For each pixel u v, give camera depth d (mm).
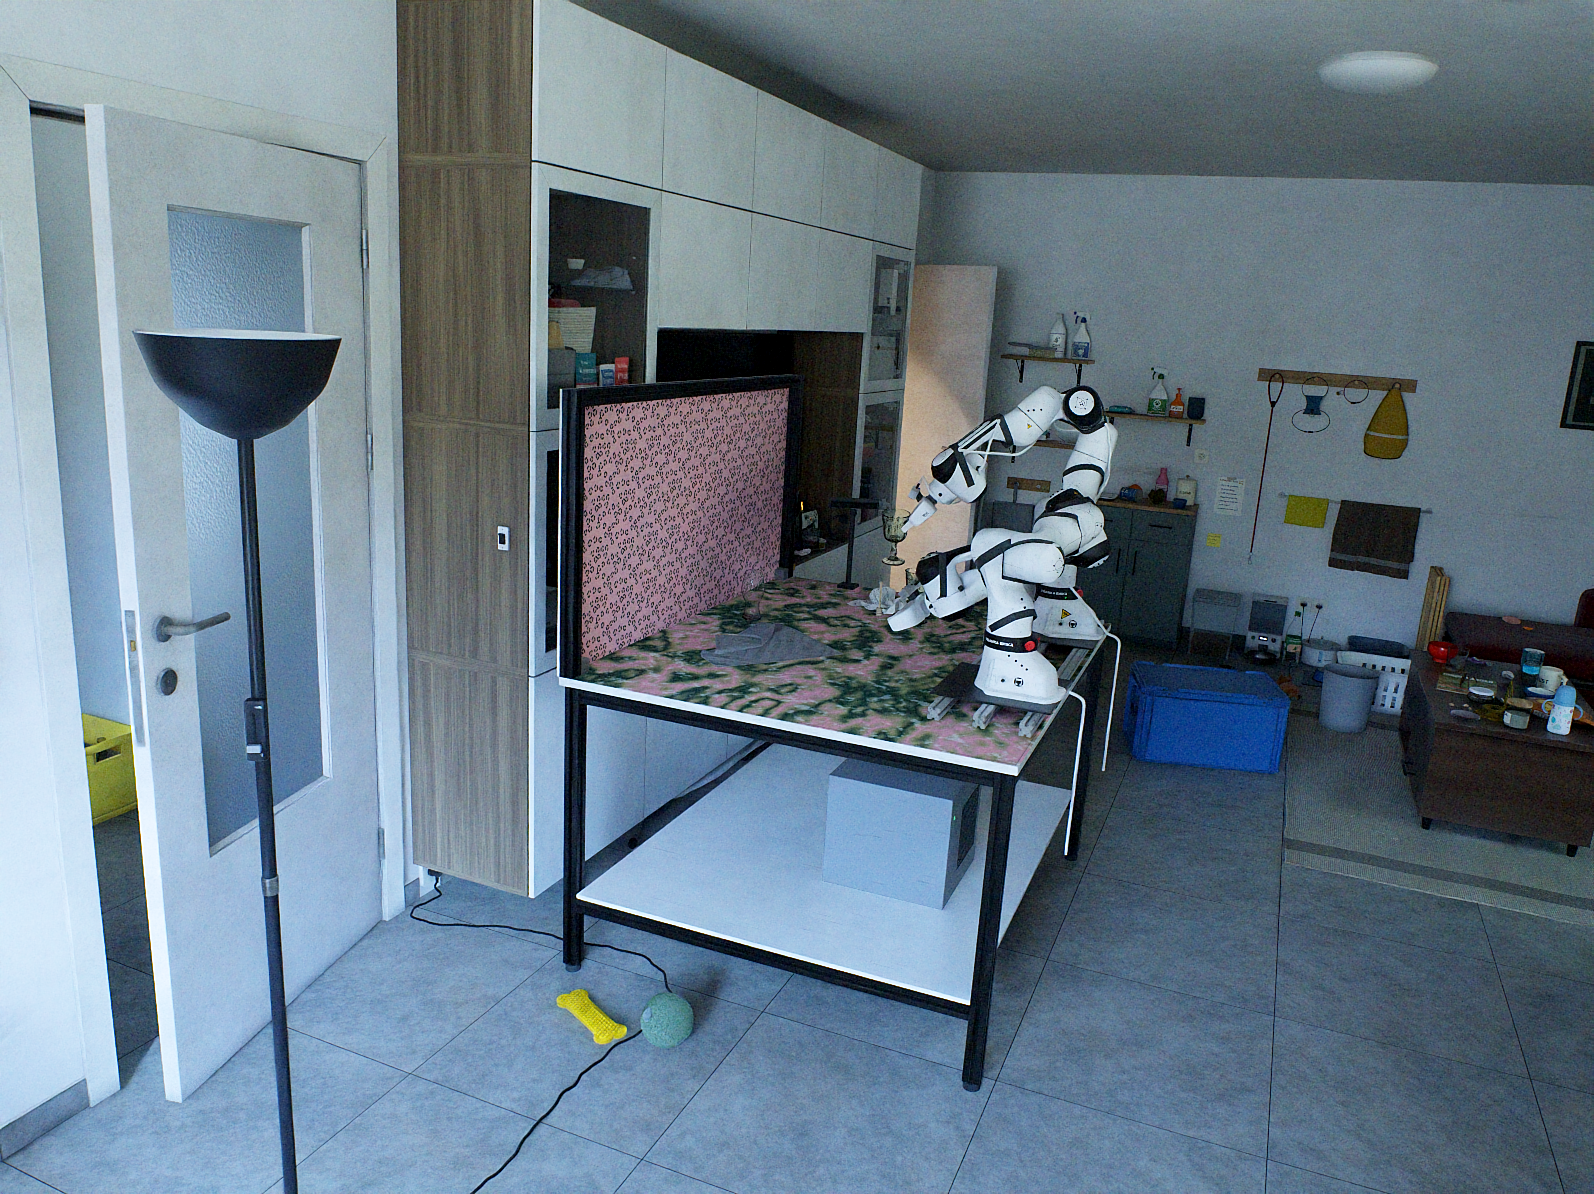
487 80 2768
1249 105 4366
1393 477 6296
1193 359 6574
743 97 3666
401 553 3142
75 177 3496
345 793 3025
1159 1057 2871
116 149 2047
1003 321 6943
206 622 2333
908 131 5506
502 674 3103
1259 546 6635
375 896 3230
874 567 5573
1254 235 6326
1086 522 2907
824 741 2665
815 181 4277
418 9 2803
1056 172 6625
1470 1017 3111
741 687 2903
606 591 3053
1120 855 3979
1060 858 3931
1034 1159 2491
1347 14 3069
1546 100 3901
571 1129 2500
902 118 5158
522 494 2964
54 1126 2388
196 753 2431
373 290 2884
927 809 3017
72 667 2283
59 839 2312
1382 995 3198
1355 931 3545
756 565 3939
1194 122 4793
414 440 3063
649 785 3760
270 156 2466
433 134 2856
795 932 2908
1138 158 5888
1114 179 6545
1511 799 4144
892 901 3092
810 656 3197
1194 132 5028
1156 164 6054
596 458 2915
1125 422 6787
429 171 2881
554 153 2816
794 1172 2414
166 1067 2471
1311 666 6453
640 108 3134
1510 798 4145
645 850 3298
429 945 3176
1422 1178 2487
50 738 2260
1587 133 4405
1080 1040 2924
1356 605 6496
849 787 3090
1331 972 3304
